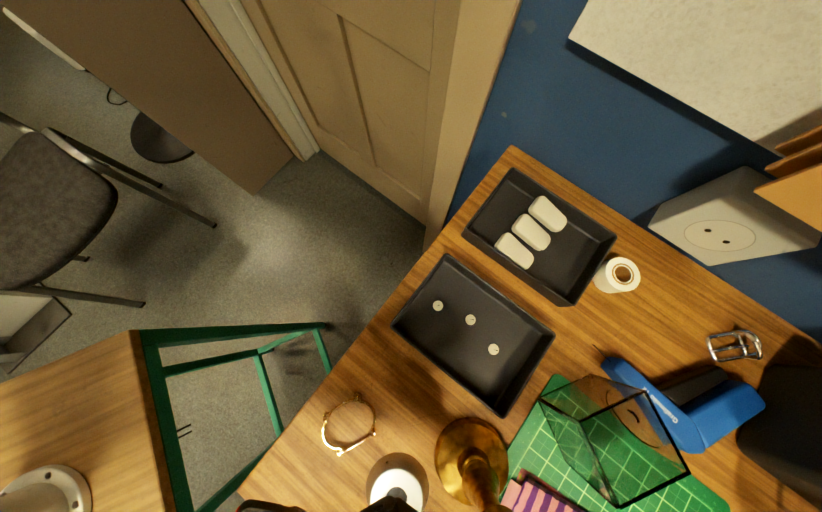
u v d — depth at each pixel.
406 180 1.044
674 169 0.279
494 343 0.323
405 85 0.613
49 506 0.299
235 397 1.132
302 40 0.735
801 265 0.275
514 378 0.312
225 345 1.181
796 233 0.222
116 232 1.300
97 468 0.329
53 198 0.833
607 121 0.284
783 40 0.163
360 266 1.267
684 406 0.301
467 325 0.328
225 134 1.039
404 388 0.314
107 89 1.495
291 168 1.386
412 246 1.291
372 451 0.299
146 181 1.277
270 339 1.187
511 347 0.322
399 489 0.281
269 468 0.294
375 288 1.243
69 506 0.312
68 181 0.835
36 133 0.872
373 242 1.295
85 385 0.351
